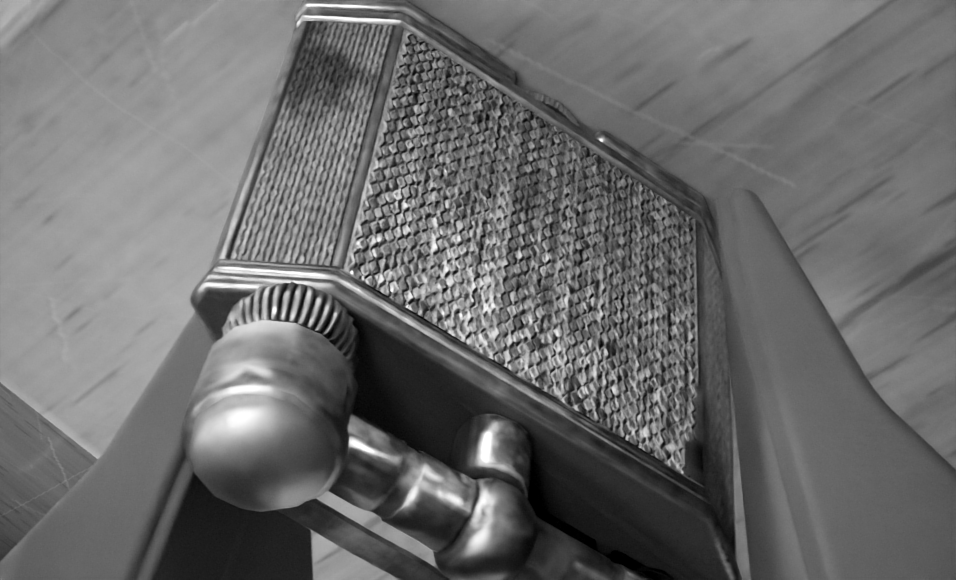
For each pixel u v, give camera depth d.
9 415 0.406
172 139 0.150
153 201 0.154
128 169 0.152
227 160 0.151
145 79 0.147
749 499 0.119
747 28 0.138
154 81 0.147
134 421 0.109
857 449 0.096
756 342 0.107
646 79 0.142
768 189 0.148
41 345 0.166
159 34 0.144
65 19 0.144
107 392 0.169
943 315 0.154
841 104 0.142
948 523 0.089
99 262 0.159
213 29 0.143
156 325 0.163
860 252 0.151
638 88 0.143
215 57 0.145
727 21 0.138
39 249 0.159
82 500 0.102
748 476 0.117
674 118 0.144
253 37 0.143
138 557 0.097
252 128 0.149
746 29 0.139
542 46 0.141
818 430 0.098
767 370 0.105
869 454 0.095
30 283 0.161
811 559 0.089
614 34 0.140
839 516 0.091
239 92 0.146
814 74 0.140
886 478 0.093
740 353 0.112
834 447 0.096
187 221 0.155
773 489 0.101
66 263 0.159
